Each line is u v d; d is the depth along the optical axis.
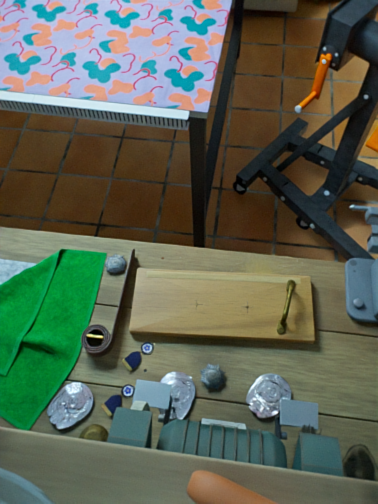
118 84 1.269
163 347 0.831
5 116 2.348
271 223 1.985
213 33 1.366
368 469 0.724
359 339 0.828
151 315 0.843
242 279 0.873
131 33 1.377
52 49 1.351
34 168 2.173
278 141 2.019
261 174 1.963
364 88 1.424
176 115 1.209
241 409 0.774
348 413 0.767
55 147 2.234
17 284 0.885
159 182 2.113
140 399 0.689
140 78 1.279
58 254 0.916
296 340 0.815
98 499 0.207
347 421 0.760
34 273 0.896
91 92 1.257
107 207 2.051
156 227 1.992
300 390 0.787
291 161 1.851
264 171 1.940
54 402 0.783
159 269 0.889
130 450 0.217
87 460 0.215
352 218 1.986
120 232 1.984
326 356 0.815
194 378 0.802
